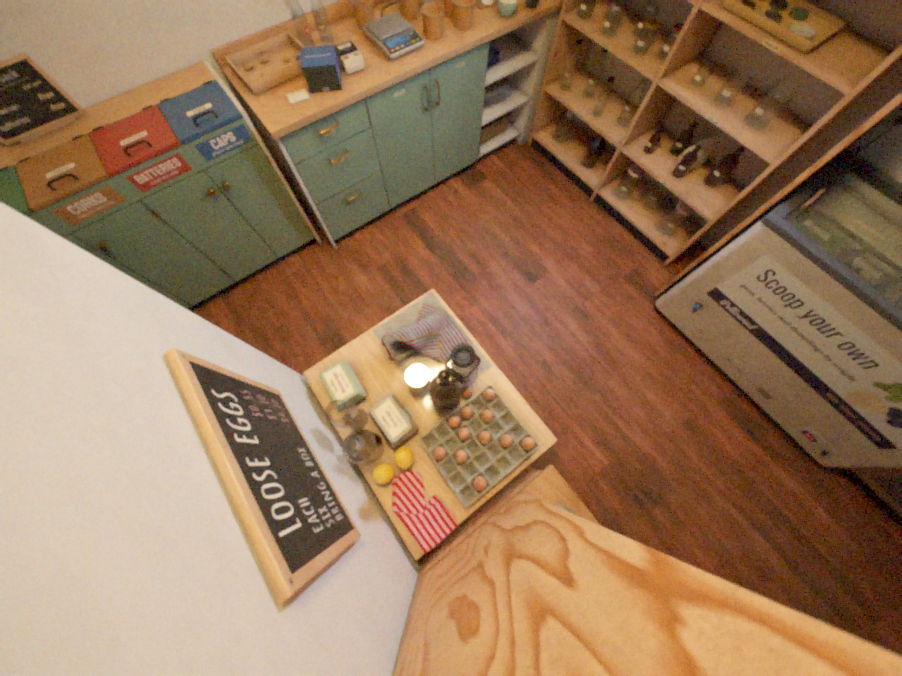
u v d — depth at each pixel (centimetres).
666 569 29.7
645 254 229.6
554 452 183.1
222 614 32.0
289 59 159.9
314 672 37.8
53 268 40.4
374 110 167.8
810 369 151.7
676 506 173.7
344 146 173.2
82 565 24.1
